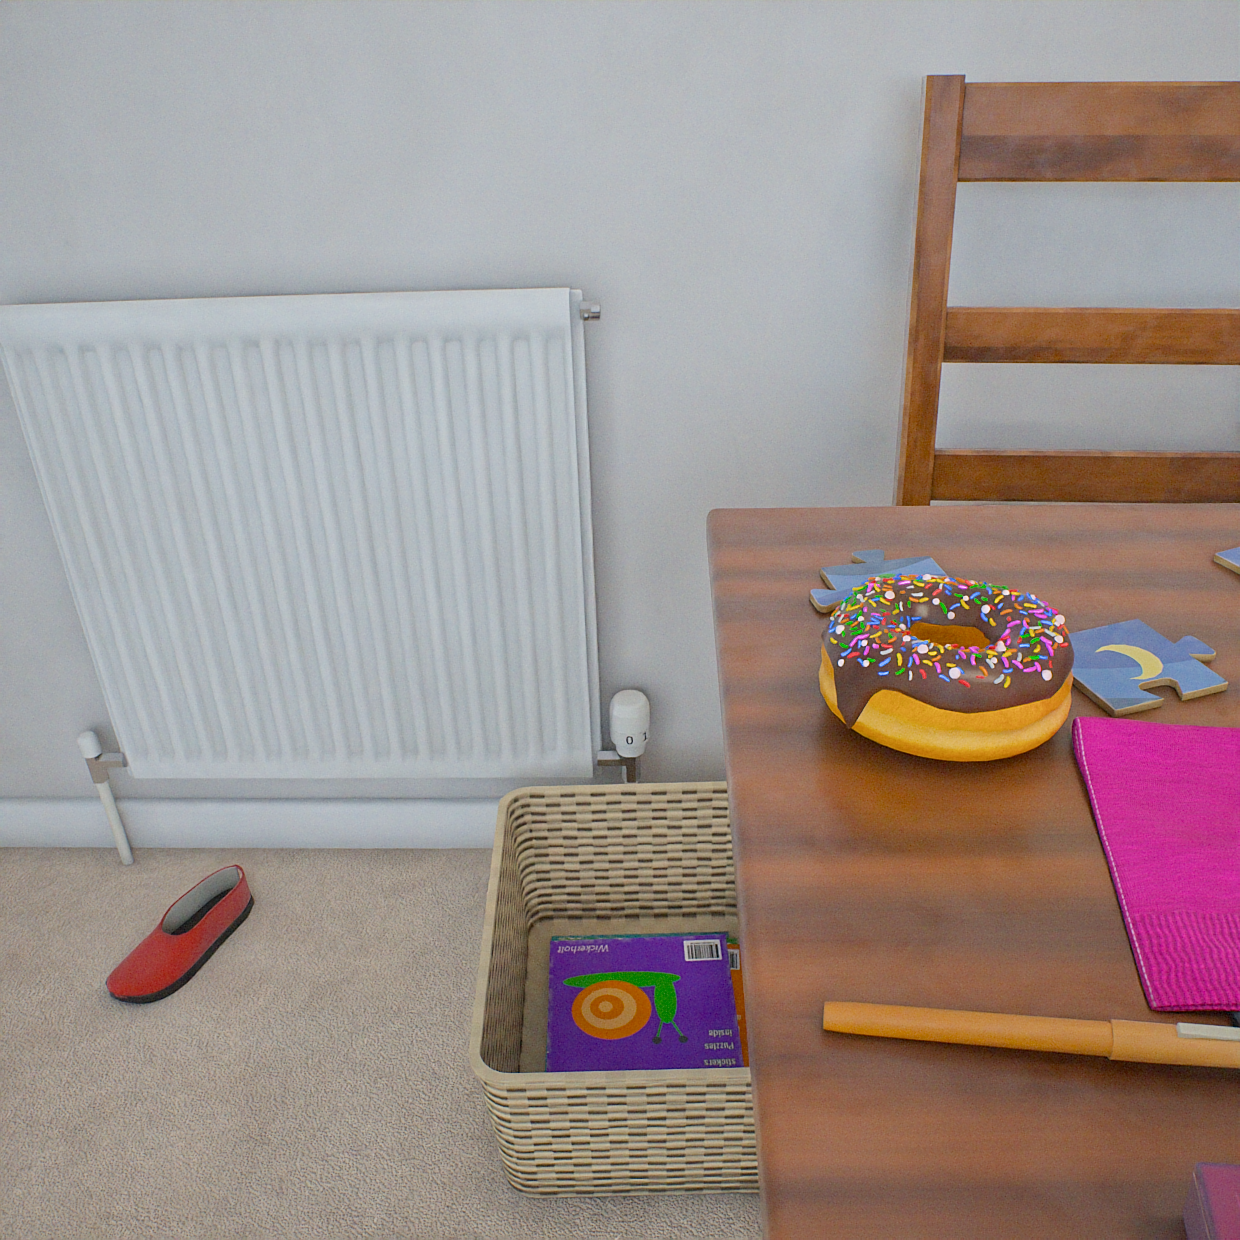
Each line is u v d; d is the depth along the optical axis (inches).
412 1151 46.00
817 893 16.00
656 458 50.17
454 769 57.01
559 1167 42.72
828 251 45.39
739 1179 43.31
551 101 42.80
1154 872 15.82
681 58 41.91
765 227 44.98
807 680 20.50
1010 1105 13.00
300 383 46.88
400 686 54.86
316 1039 50.89
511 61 42.12
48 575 54.03
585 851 54.29
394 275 46.34
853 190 44.15
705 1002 50.90
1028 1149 12.52
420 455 48.46
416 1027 51.33
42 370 46.81
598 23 41.38
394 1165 45.48
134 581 51.92
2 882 59.97
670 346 47.57
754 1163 42.69
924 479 43.39
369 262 46.10
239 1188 44.75
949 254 40.29
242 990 53.38
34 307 45.70
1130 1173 12.22
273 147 43.89
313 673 54.61
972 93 38.46
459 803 60.08
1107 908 15.56
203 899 57.27
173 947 53.58
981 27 41.06
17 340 46.01
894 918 15.55
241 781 60.17
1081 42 41.20
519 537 50.24
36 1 41.38
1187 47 41.16
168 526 50.76
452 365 46.63
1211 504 26.14
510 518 49.89
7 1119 47.61
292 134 43.62
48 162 44.33
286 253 45.98
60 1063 50.02
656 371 48.15
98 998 53.13
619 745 55.28
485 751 56.48
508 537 50.60
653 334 47.33
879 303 46.39
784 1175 12.37
